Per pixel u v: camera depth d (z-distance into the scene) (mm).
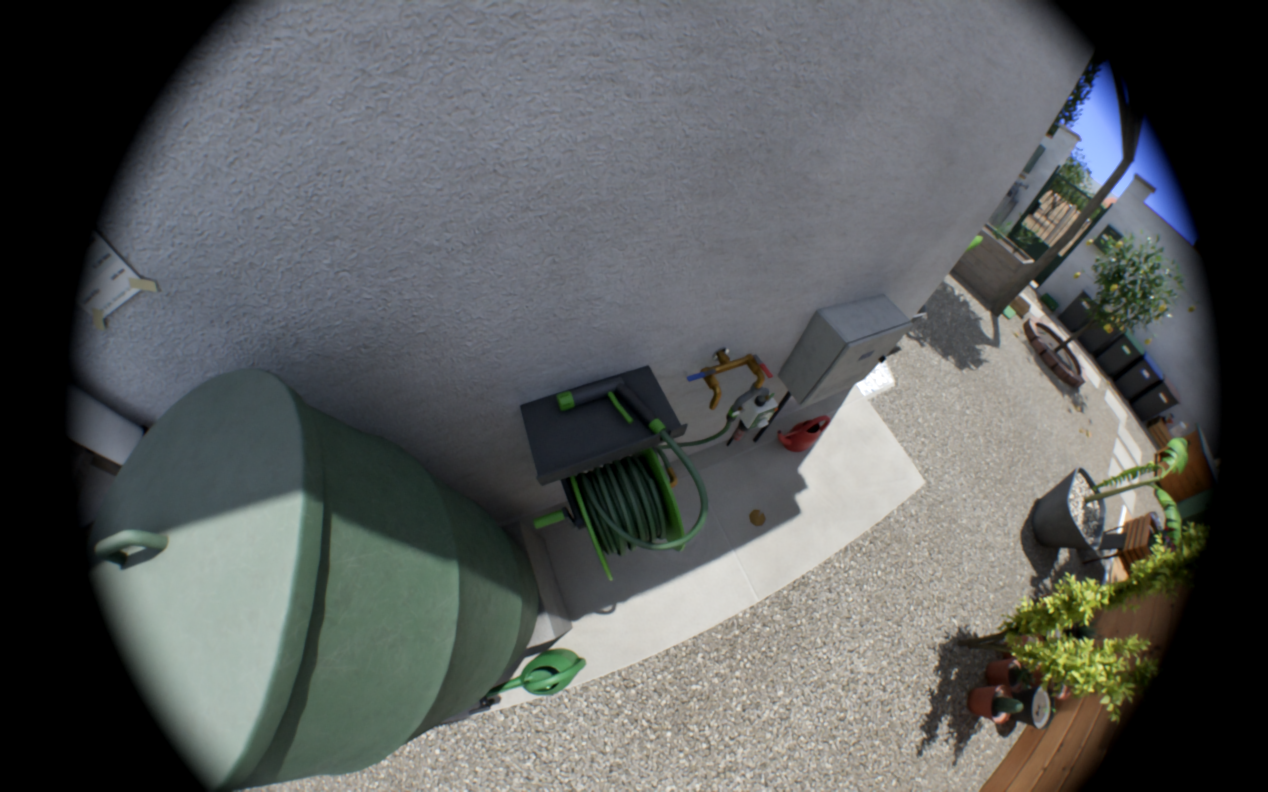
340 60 166
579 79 285
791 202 554
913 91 386
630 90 314
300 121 186
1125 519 1320
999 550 1303
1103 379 2315
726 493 1483
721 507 1446
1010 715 796
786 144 442
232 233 217
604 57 271
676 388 990
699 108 358
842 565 1302
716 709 998
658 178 433
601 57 270
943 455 1635
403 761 772
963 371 2049
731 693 1032
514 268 467
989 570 1247
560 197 404
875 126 443
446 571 380
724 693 1032
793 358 1108
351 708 196
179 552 142
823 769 839
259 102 148
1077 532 1026
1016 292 2305
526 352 625
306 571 182
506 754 859
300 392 435
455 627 355
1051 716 655
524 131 313
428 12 170
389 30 167
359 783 675
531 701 983
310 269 310
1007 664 872
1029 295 3113
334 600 207
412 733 272
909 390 1895
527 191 378
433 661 312
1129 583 493
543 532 1348
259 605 149
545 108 300
